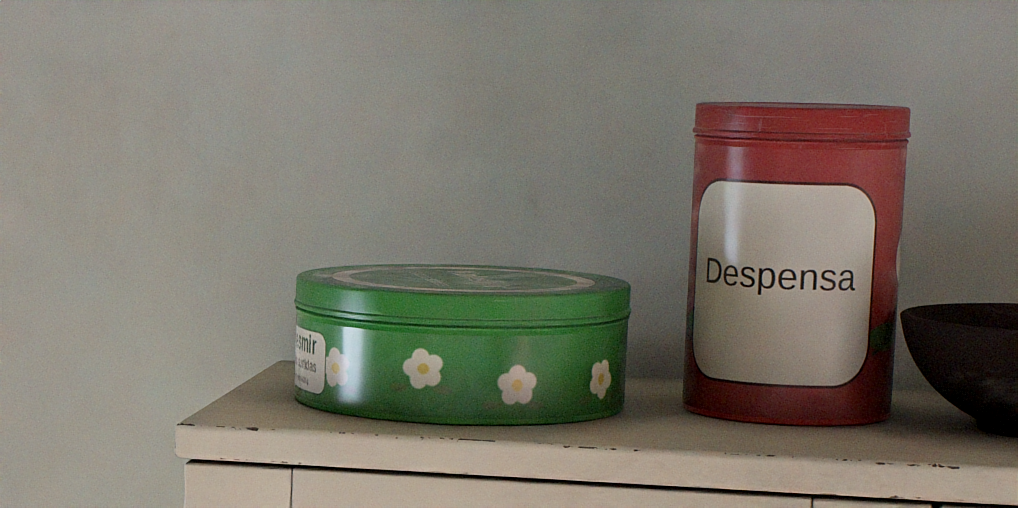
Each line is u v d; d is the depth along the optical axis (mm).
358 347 1487
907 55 1630
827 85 1644
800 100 1650
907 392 1631
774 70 1651
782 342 1478
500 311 1456
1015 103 1618
